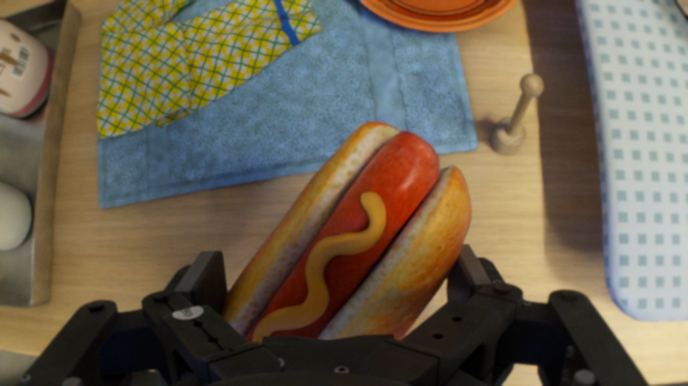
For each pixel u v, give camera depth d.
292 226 0.168
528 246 0.337
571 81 0.336
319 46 0.376
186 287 0.160
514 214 0.341
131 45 0.394
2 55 0.359
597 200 0.327
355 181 0.158
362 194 0.151
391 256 0.157
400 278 0.157
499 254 0.341
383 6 0.346
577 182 0.331
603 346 0.109
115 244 0.406
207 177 0.387
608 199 0.270
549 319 0.134
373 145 0.158
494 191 0.345
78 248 0.414
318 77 0.374
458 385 0.105
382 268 0.158
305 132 0.373
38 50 0.404
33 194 0.429
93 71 0.426
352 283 0.163
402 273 0.157
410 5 0.354
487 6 0.337
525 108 0.269
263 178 0.378
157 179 0.397
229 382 0.067
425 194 0.153
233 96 0.388
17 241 0.418
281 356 0.120
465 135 0.348
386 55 0.364
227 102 0.389
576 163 0.332
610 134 0.269
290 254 0.171
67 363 0.118
